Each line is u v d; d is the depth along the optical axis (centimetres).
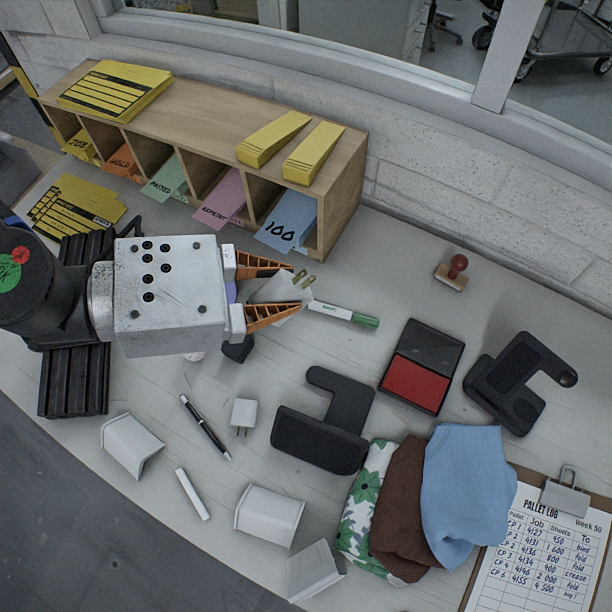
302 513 55.3
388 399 62.7
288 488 56.9
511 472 55.6
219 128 63.5
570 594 47.8
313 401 62.7
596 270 63.8
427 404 60.8
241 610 117.4
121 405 62.2
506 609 47.7
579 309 69.3
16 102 245.2
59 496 132.4
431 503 50.9
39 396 58.3
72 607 114.5
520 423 59.3
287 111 65.2
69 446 58.9
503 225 68.0
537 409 60.2
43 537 125.1
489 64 48.5
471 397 61.5
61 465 137.7
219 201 73.8
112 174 85.1
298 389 63.5
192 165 69.6
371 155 70.7
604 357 65.0
